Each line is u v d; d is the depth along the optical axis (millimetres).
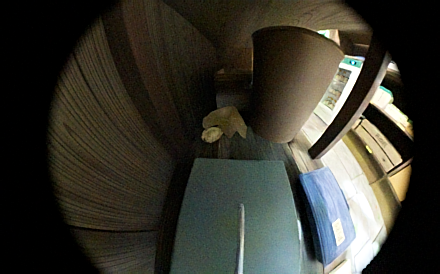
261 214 98
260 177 136
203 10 102
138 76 63
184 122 263
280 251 60
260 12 108
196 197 115
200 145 262
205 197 115
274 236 76
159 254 73
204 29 231
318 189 131
